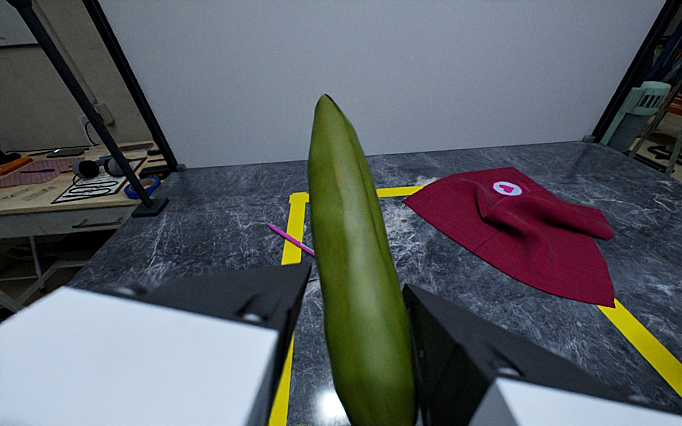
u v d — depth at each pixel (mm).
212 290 65
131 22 573
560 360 65
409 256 467
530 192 591
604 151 723
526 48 629
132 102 1253
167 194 685
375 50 621
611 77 676
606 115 729
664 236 468
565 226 500
